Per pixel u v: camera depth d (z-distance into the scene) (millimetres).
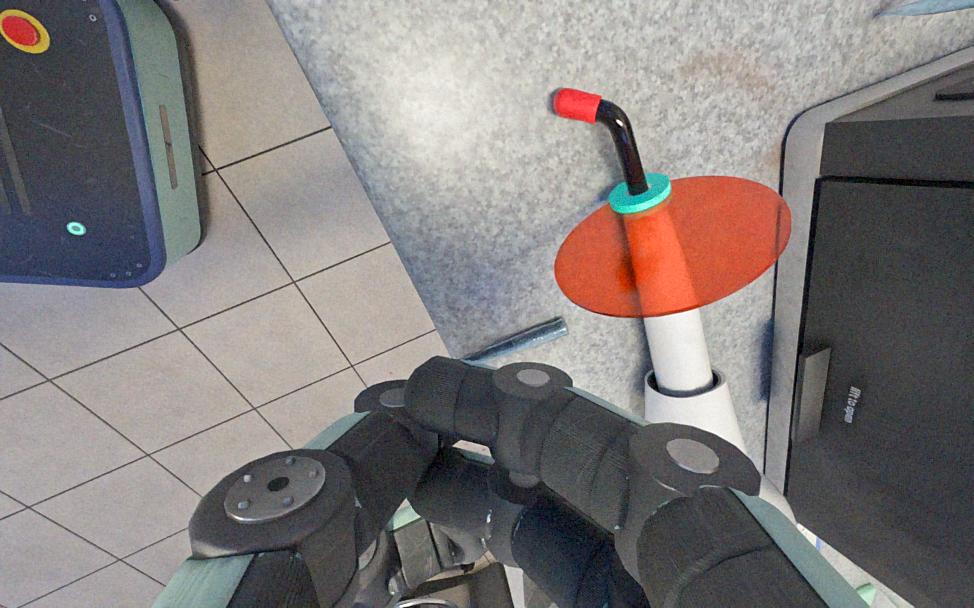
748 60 168
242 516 70
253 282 1014
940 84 168
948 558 217
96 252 680
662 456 75
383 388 121
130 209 667
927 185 151
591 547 91
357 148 143
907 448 204
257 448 1223
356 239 1039
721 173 188
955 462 189
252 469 82
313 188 960
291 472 80
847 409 220
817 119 175
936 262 158
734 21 159
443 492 111
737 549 56
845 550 278
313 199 970
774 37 166
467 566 1689
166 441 1134
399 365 1234
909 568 240
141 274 711
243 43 814
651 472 70
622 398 235
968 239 148
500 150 156
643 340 220
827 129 169
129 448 1114
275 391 1159
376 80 135
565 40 145
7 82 571
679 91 165
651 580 62
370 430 100
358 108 137
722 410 197
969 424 177
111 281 705
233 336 1059
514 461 99
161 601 60
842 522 264
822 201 180
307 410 1214
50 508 1128
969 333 161
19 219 637
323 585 75
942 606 234
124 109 613
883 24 178
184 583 61
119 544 1236
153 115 661
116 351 998
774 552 55
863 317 190
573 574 89
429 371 108
